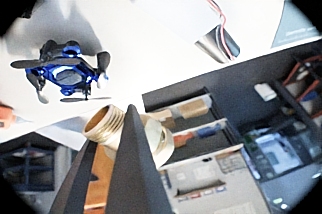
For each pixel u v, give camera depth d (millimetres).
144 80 201
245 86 2119
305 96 1727
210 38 125
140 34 138
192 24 100
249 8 134
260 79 2034
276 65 1795
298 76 1897
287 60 1745
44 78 133
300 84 1995
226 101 2442
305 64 1496
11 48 113
